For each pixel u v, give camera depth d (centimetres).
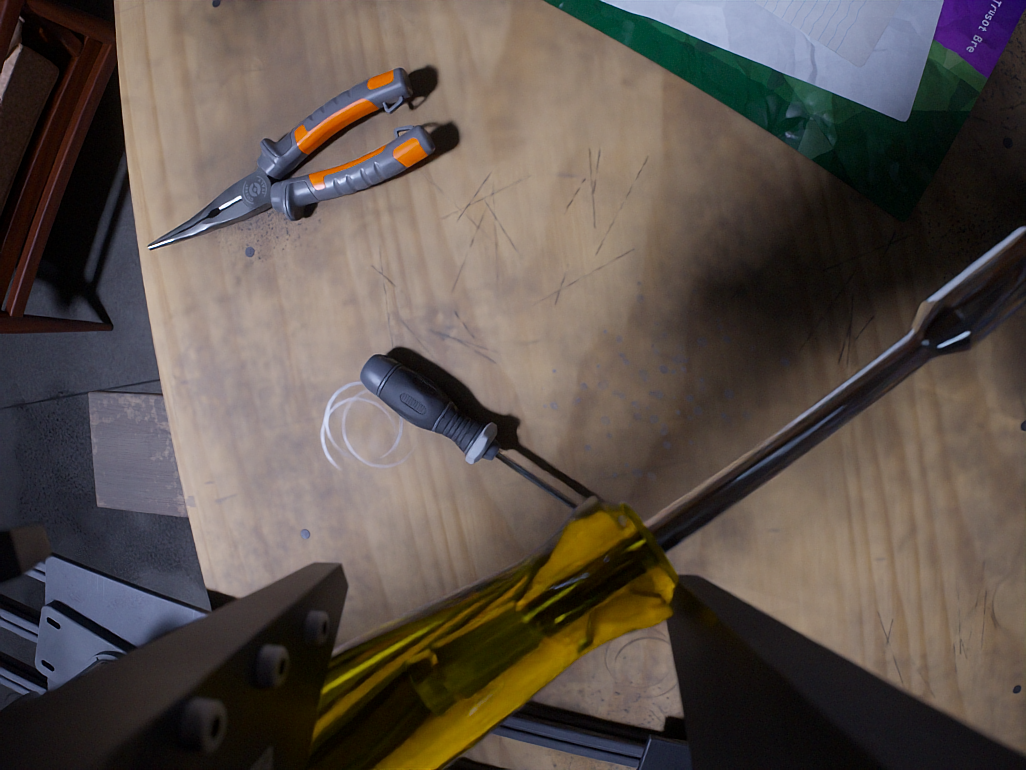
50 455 136.5
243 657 7.4
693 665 10.3
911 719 5.6
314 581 10.7
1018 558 36.4
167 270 41.5
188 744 5.7
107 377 131.7
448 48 37.3
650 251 37.3
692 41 35.3
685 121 36.1
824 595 38.4
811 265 36.1
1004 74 32.9
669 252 37.1
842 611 38.4
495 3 36.5
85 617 43.0
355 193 39.1
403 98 36.0
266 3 38.3
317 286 40.2
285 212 37.7
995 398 35.5
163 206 40.9
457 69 37.4
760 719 7.4
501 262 38.5
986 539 36.6
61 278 130.4
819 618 38.6
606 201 37.2
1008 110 33.2
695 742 9.9
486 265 38.6
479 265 38.7
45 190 98.2
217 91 39.5
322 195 37.4
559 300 38.3
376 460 41.1
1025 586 36.5
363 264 39.6
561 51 36.4
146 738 5.1
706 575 39.2
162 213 41.0
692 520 11.5
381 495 41.4
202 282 41.2
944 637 37.7
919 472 36.7
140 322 128.9
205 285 41.2
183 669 6.5
